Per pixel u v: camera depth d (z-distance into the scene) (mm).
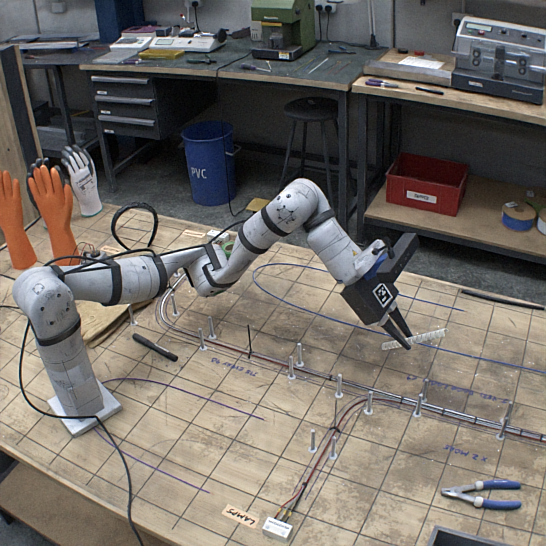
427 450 1076
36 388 1274
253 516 992
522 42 2380
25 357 1359
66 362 1086
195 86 3613
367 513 978
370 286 1138
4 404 1236
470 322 1355
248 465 1086
